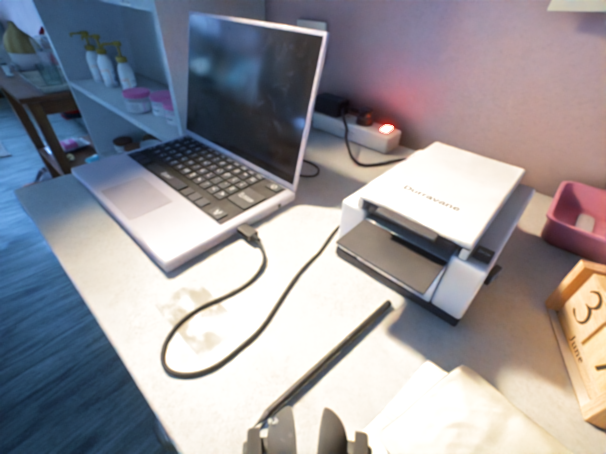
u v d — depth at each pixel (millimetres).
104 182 459
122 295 319
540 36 443
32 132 1690
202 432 226
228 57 479
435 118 588
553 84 455
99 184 454
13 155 2121
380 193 308
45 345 1061
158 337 283
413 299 320
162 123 905
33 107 1255
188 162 513
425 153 387
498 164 370
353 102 696
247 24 437
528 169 521
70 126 2559
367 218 317
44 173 1951
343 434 156
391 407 240
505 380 265
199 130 575
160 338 283
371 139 609
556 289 318
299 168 438
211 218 399
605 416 233
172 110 860
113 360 1025
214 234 375
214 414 235
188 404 240
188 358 269
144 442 851
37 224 404
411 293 319
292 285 338
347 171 548
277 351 277
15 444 848
